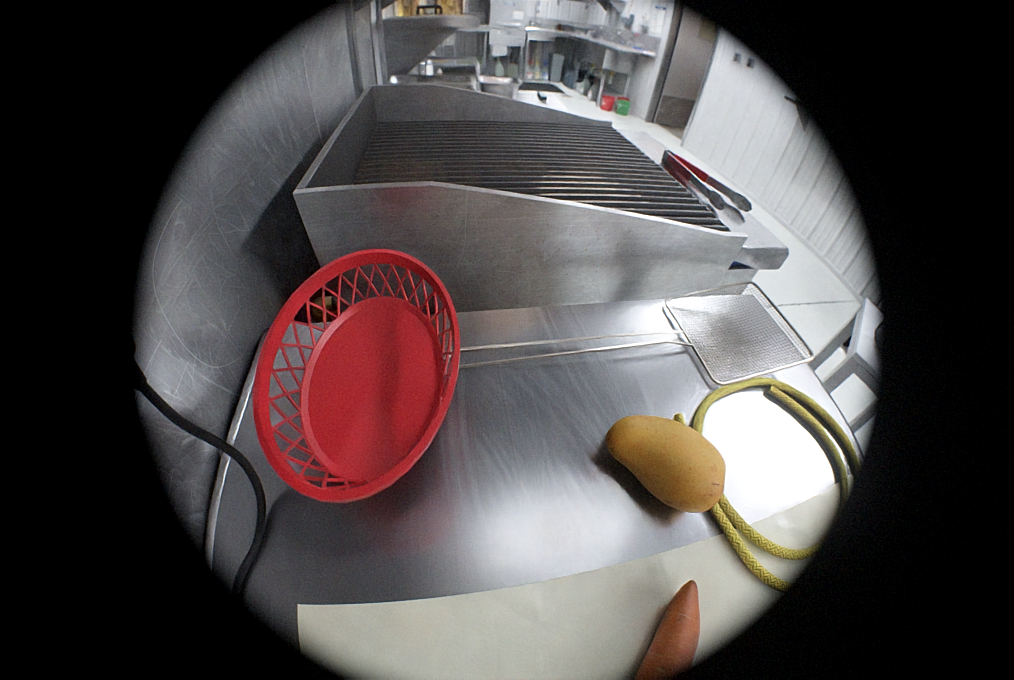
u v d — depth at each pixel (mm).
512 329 420
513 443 321
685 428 282
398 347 305
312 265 593
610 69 4464
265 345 238
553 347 405
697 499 248
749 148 2933
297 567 234
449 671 199
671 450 265
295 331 273
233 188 349
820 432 337
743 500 293
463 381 364
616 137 818
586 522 277
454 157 654
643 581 246
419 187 368
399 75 1190
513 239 443
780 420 355
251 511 257
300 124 538
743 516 283
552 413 346
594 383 374
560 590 241
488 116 829
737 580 245
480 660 206
